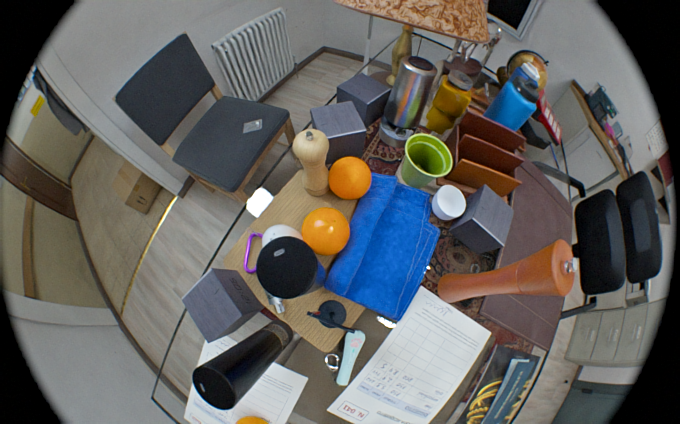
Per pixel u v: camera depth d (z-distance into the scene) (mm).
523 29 560
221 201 1224
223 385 125
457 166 360
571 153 695
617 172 418
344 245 329
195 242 1141
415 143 370
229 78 1057
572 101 599
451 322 331
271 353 221
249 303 301
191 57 588
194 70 642
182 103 685
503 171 379
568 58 445
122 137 601
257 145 778
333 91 1519
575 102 567
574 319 900
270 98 1502
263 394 289
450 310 338
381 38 1347
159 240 1139
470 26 189
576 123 586
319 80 1569
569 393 575
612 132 358
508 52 820
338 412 279
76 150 1326
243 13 764
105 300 904
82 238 1086
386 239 363
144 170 828
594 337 543
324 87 1536
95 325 619
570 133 656
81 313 549
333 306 338
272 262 157
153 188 1182
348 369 294
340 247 322
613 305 482
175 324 975
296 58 1370
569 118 657
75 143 1254
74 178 1379
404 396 289
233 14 717
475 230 320
